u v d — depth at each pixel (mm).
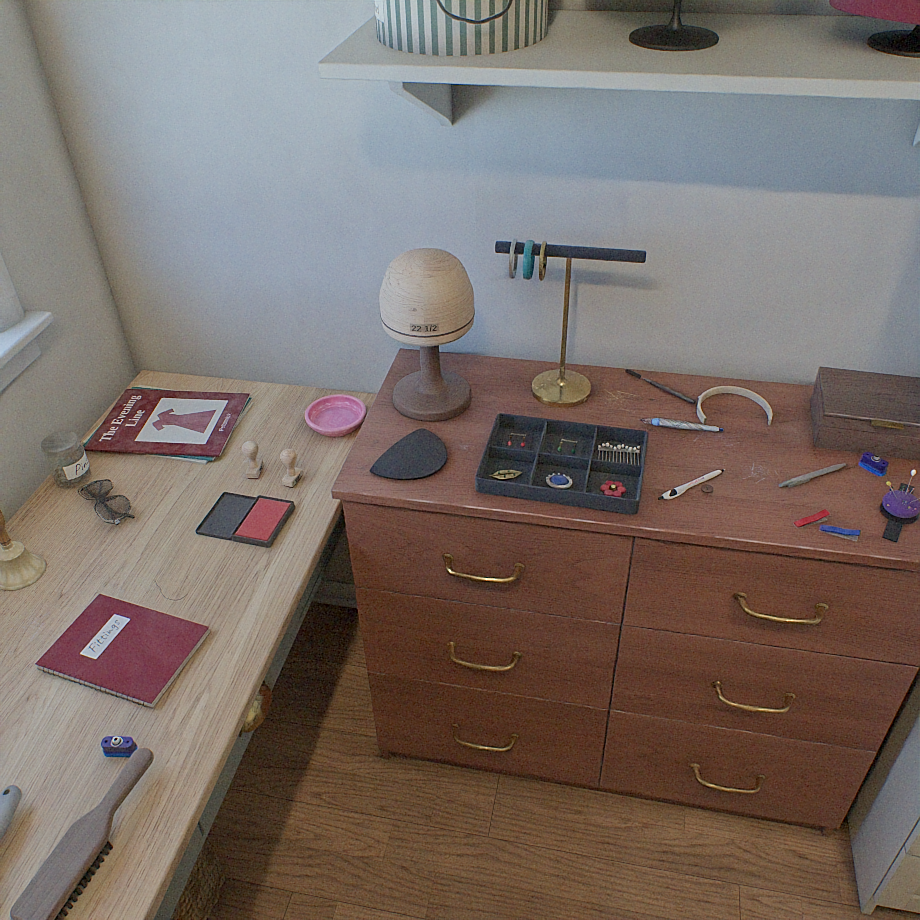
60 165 1697
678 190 1520
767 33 1234
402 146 1572
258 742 2069
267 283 1815
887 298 1564
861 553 1319
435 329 1474
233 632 1357
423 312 1454
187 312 1905
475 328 1780
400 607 1638
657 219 1560
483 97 1489
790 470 1474
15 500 1676
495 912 1752
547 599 1541
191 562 1478
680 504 1414
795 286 1585
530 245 1489
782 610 1441
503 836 1875
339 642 2297
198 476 1656
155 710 1248
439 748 1915
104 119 1658
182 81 1580
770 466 1484
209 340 1941
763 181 1481
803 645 1482
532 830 1884
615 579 1475
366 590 1628
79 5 1532
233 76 1555
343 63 1167
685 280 1622
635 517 1393
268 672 1431
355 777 1992
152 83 1594
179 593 1423
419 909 1760
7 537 1415
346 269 1755
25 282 1635
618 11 1360
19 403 1656
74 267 1774
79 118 1668
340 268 1757
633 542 1441
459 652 1687
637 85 1108
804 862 1816
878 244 1507
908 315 1576
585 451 1521
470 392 1649
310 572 1473
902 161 1416
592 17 1333
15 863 1078
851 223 1494
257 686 1293
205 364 1987
